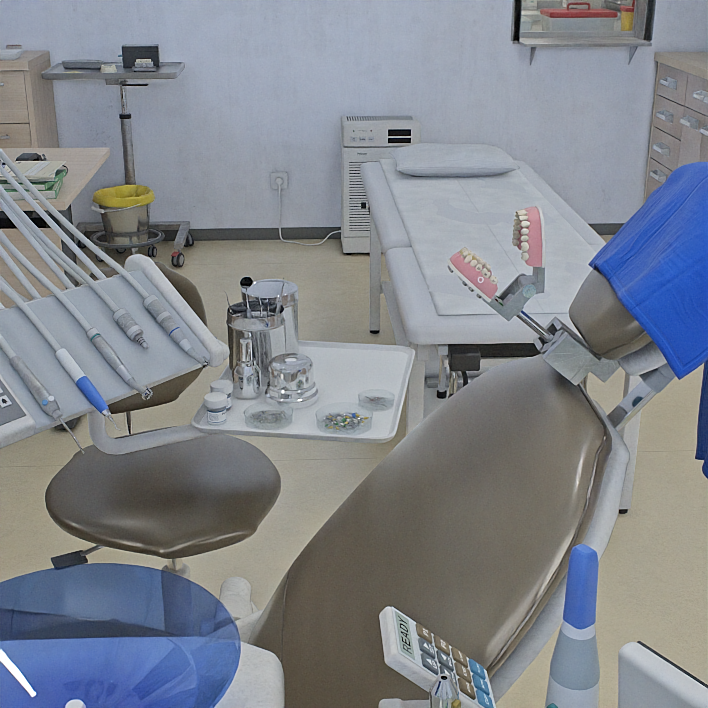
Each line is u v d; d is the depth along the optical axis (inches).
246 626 59.96
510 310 45.48
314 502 114.87
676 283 42.04
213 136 204.19
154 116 202.24
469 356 96.86
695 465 122.84
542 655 90.71
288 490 117.32
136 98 200.85
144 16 195.56
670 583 100.70
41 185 118.19
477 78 202.79
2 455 125.10
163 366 61.85
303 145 205.72
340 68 200.78
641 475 120.59
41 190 118.43
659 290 42.25
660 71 201.20
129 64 191.46
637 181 211.79
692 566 103.39
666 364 46.34
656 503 114.71
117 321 61.93
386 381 72.04
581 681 36.77
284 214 210.51
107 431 131.08
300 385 67.70
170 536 67.98
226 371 73.08
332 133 205.17
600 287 46.37
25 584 100.50
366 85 202.19
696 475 120.60
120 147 204.04
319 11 196.84
